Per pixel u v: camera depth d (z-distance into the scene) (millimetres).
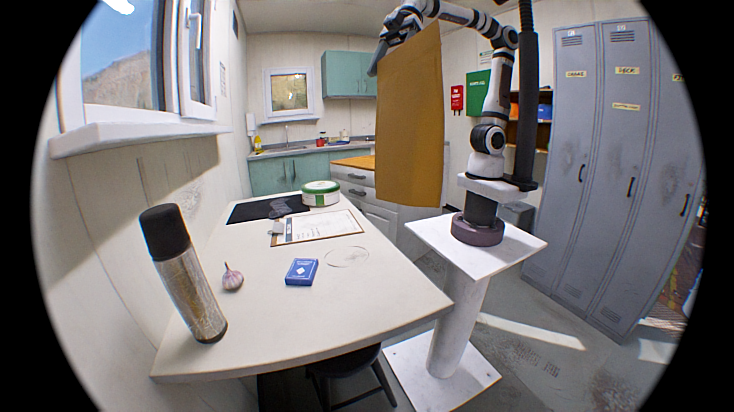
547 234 1235
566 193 1076
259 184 1995
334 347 344
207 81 773
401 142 308
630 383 495
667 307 761
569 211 1070
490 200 565
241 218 886
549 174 1171
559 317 1055
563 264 1127
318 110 2514
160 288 353
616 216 792
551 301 1198
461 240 611
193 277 290
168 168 472
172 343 298
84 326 135
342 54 2129
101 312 174
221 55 1002
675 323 616
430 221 756
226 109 1181
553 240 1194
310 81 2336
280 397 767
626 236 740
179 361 267
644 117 568
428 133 274
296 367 934
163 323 325
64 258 131
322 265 585
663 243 546
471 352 961
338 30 2187
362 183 1681
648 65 468
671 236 507
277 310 423
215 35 845
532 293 1309
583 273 991
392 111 334
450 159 2694
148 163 373
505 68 469
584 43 731
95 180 206
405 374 889
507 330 1065
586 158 920
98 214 209
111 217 240
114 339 181
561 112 1003
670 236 512
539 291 1313
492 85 501
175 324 343
